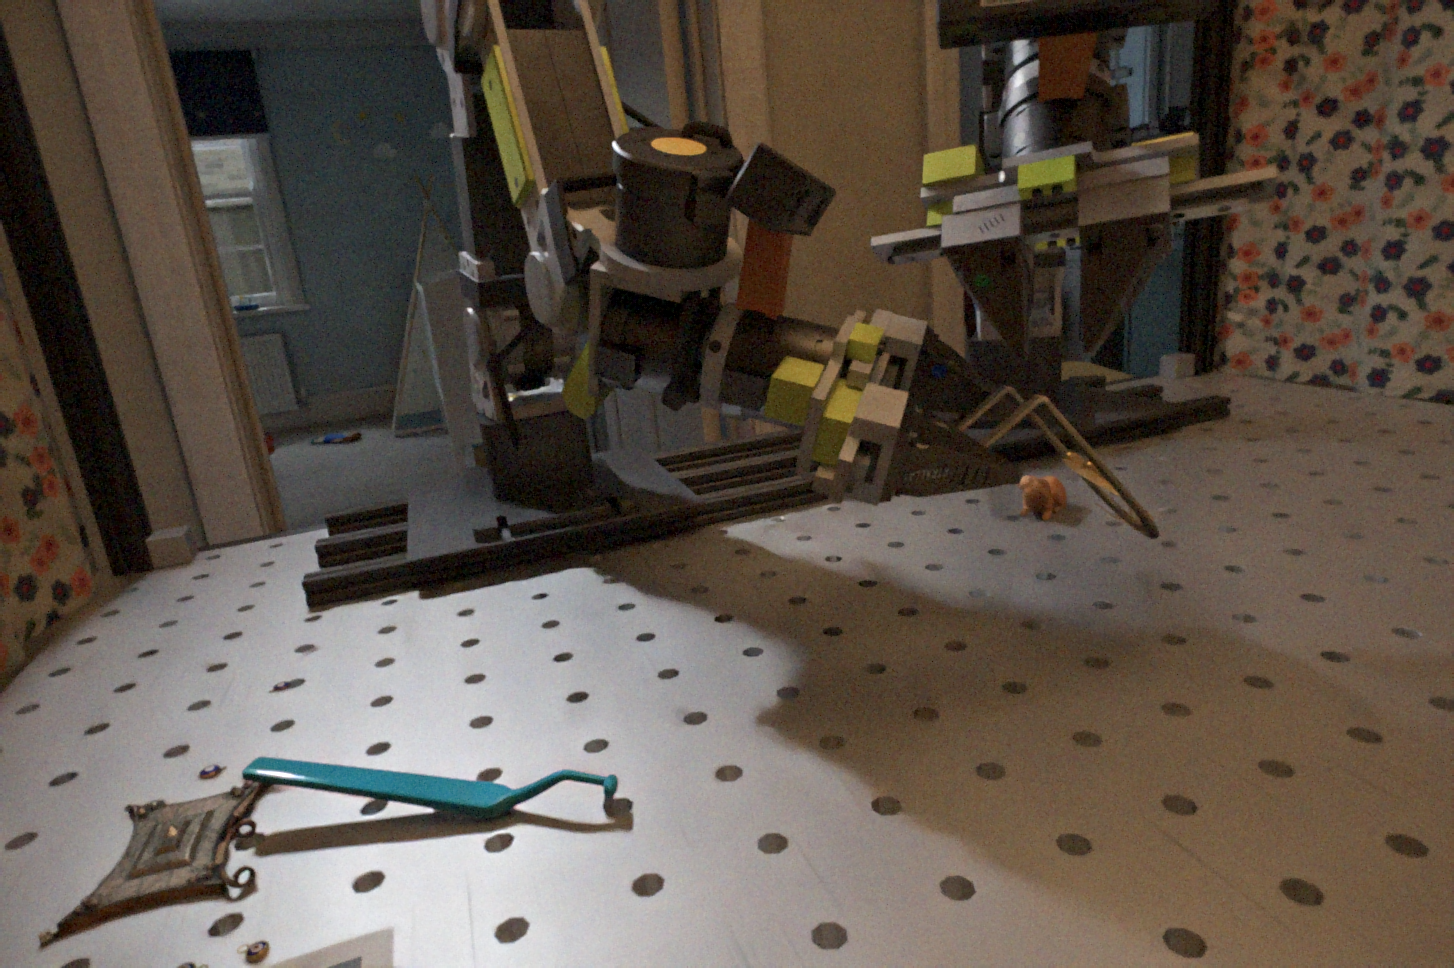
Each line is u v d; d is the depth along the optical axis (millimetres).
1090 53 432
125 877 348
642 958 289
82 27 1174
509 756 412
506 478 700
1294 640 445
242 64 5168
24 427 633
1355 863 299
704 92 1582
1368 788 334
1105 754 370
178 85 5080
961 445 391
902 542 630
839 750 391
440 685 488
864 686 442
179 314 1292
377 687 493
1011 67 490
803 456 397
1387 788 333
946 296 1749
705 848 338
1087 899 295
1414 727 367
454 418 3920
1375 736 368
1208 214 434
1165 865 306
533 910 315
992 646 470
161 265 1269
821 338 431
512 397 737
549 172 505
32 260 663
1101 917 287
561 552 673
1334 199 926
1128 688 417
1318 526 585
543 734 428
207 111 5155
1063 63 439
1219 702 399
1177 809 343
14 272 1226
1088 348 444
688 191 389
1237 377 1046
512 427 681
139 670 546
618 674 480
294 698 490
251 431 1445
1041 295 819
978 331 859
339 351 5763
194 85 5105
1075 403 842
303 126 5400
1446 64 797
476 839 356
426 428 5149
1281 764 354
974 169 476
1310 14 907
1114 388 1054
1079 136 451
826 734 404
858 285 1698
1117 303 436
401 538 717
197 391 1323
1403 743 358
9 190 647
